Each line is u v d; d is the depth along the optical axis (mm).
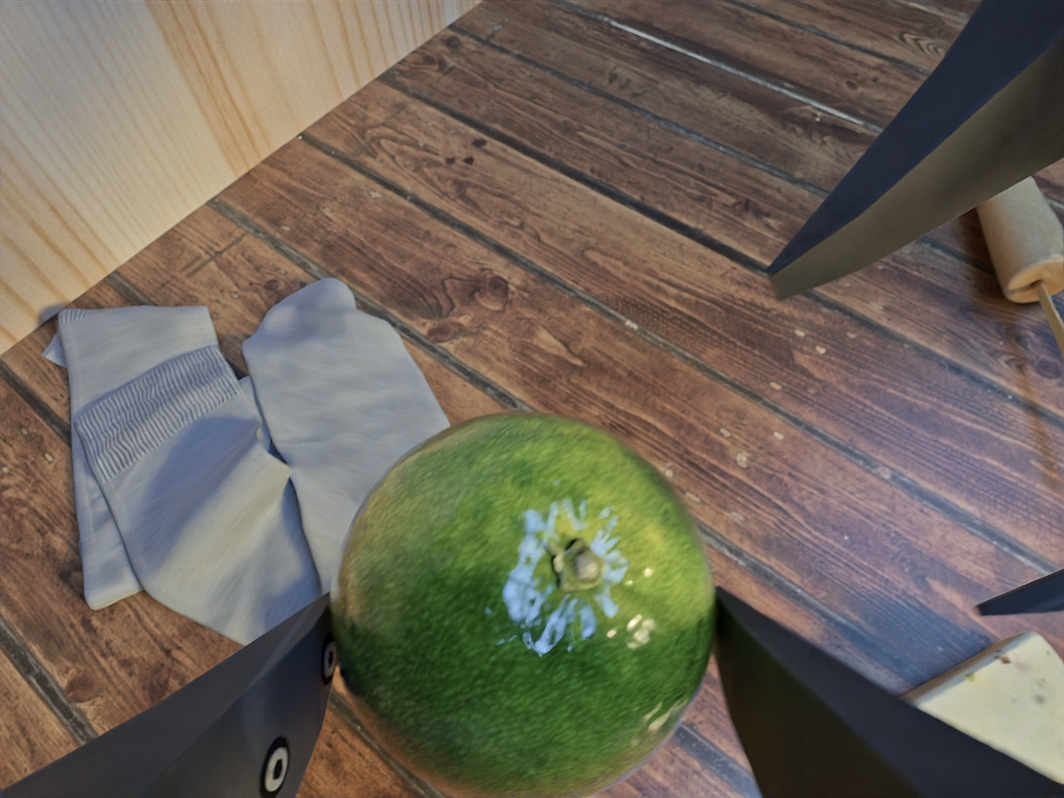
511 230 375
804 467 298
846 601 268
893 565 275
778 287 111
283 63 388
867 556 277
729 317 340
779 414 312
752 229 369
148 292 363
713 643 119
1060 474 292
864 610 266
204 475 295
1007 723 223
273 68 385
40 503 303
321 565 275
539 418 115
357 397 317
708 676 257
